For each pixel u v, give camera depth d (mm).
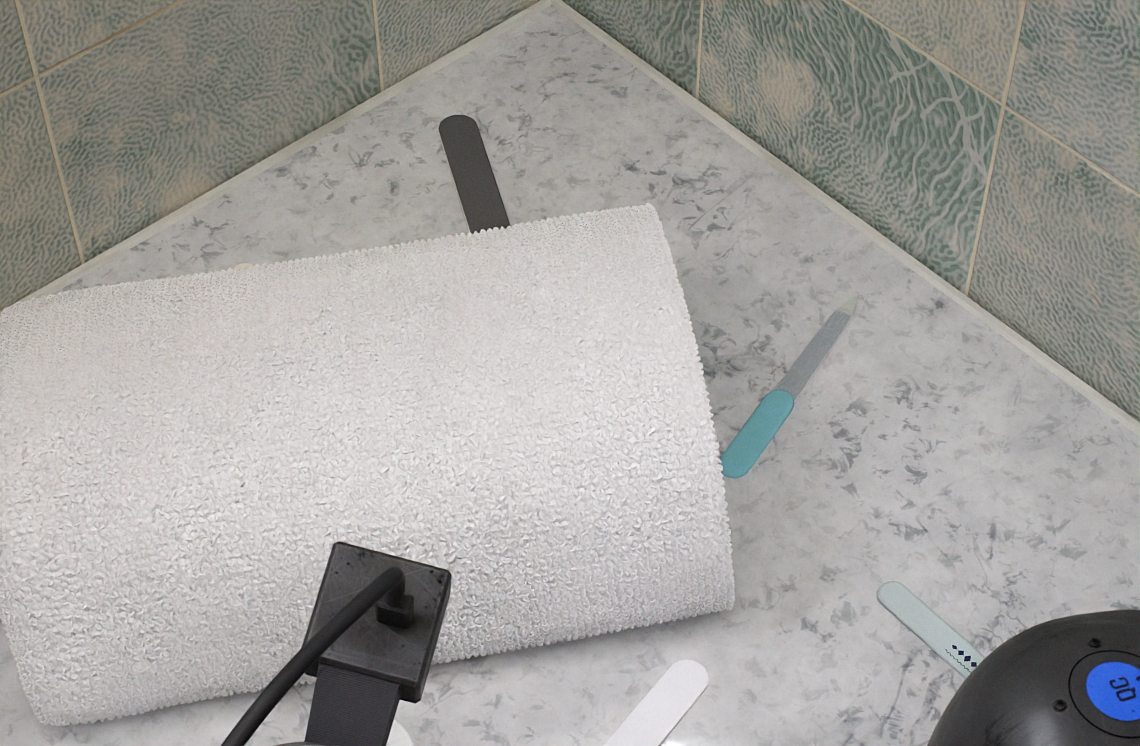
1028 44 975
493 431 902
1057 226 1024
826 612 977
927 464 1033
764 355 1081
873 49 1064
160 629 895
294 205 1156
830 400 1061
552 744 933
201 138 1136
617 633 971
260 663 914
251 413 905
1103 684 553
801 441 1044
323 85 1179
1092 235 1007
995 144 1029
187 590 890
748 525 1010
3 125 1035
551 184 1165
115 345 937
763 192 1159
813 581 988
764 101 1161
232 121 1145
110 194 1113
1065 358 1071
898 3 1031
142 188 1127
